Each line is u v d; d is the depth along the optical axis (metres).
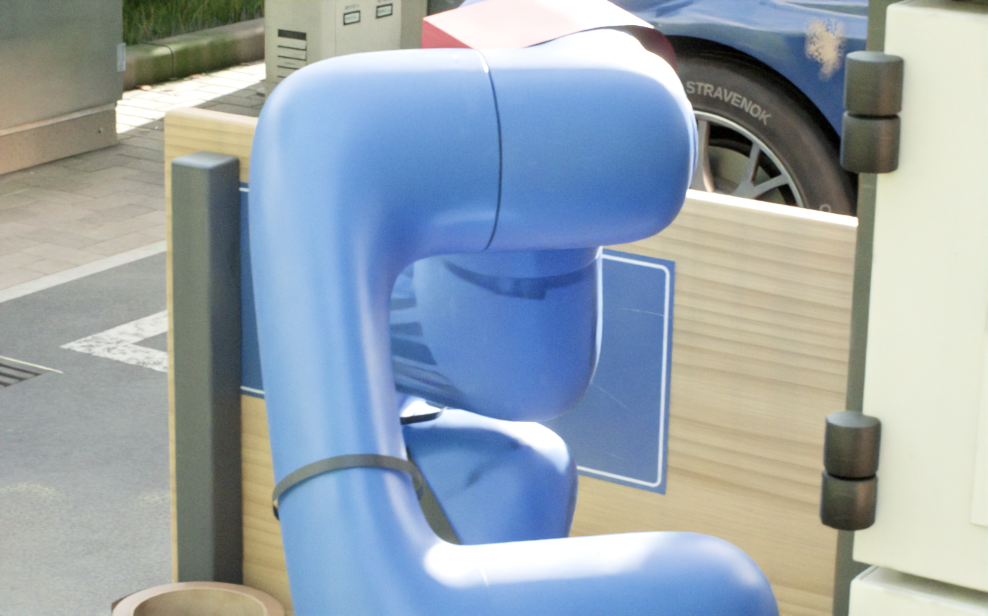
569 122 0.983
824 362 1.321
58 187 6.541
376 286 0.952
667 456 1.388
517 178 0.980
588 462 1.417
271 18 7.081
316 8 6.987
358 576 0.904
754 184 4.747
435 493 1.178
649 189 0.997
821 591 1.353
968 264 0.614
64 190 6.511
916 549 0.639
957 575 0.635
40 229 6.130
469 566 0.920
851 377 0.662
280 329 0.947
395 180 0.964
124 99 7.611
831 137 4.633
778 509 1.357
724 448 1.367
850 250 1.298
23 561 4.103
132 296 5.587
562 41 1.016
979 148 0.605
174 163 1.496
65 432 4.713
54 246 5.980
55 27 6.712
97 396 4.919
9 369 5.076
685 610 0.923
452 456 1.179
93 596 3.973
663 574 0.929
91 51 6.846
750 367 1.347
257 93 7.699
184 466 1.546
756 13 4.595
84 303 5.528
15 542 4.181
